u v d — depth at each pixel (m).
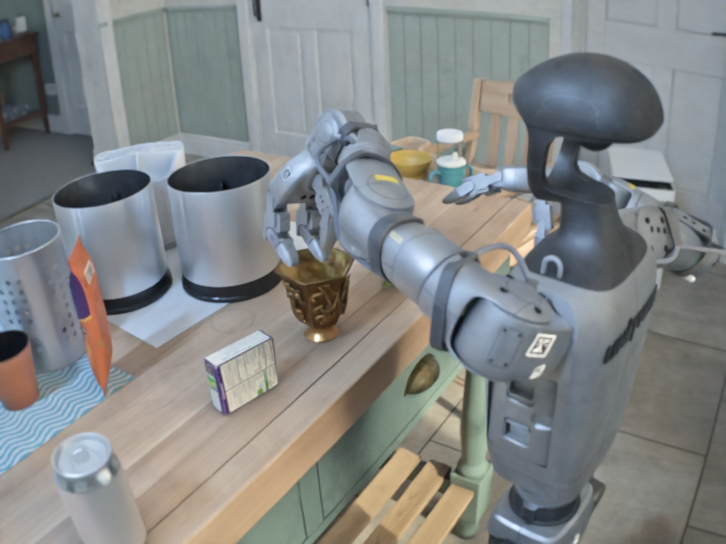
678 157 3.002
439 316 0.603
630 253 0.644
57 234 0.860
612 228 0.633
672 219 0.772
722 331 2.446
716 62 2.693
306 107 3.896
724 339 2.399
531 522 0.815
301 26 3.649
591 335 0.603
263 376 0.836
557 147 3.143
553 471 0.691
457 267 0.602
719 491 1.751
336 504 0.977
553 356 0.601
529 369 0.599
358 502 1.585
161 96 4.314
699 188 3.004
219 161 1.098
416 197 1.363
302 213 0.928
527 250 2.018
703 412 2.058
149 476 0.722
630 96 0.547
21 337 0.836
